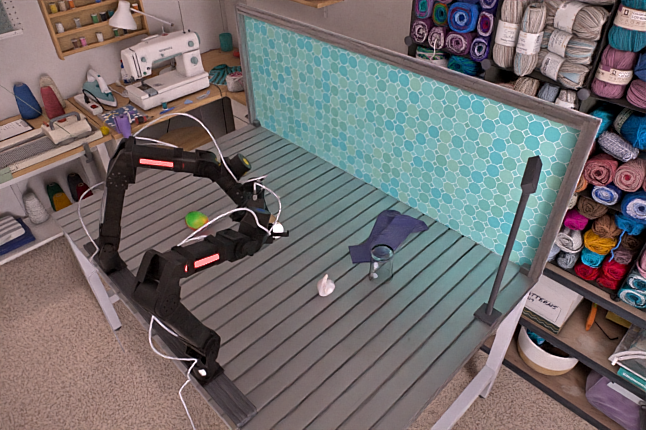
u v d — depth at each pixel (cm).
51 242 275.0
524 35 132.7
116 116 233.2
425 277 152.0
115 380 205.4
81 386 203.3
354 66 167.1
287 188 190.6
